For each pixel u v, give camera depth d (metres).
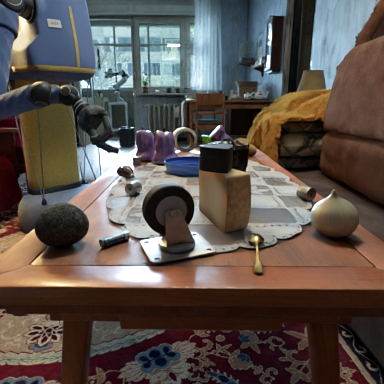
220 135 1.422
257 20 5.311
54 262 0.465
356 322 0.996
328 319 0.503
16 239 1.800
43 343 1.022
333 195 0.536
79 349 0.531
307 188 0.733
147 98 6.186
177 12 5.833
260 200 0.742
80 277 0.424
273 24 4.100
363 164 1.144
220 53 6.048
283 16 4.069
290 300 0.401
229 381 0.880
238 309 0.419
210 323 0.427
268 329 0.428
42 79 1.789
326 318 0.503
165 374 0.904
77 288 0.402
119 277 0.424
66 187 2.108
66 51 1.725
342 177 1.329
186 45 6.094
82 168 3.767
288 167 1.754
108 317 0.510
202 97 4.209
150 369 0.921
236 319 0.425
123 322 0.430
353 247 0.513
